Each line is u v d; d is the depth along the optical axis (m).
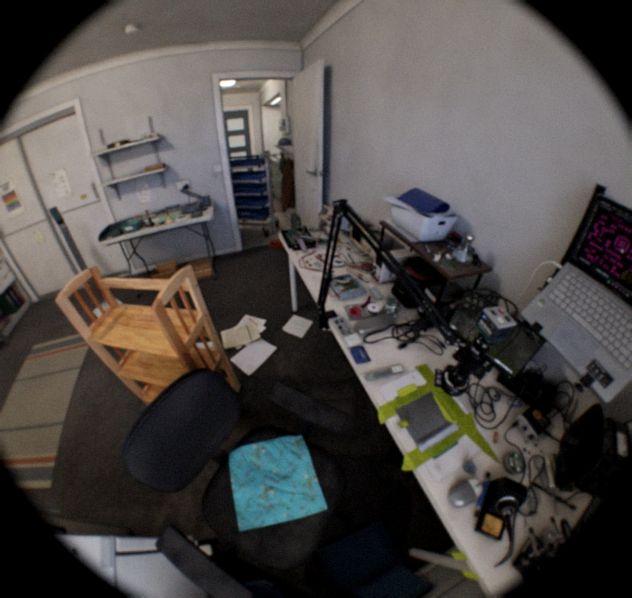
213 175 2.311
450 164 0.856
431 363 0.766
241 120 4.463
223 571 0.330
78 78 1.135
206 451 0.671
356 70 1.199
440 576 0.491
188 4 0.797
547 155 0.477
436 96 0.780
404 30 0.744
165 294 0.713
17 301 1.777
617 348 0.293
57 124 1.302
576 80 0.298
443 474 0.469
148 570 0.300
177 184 2.198
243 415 1.296
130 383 1.119
